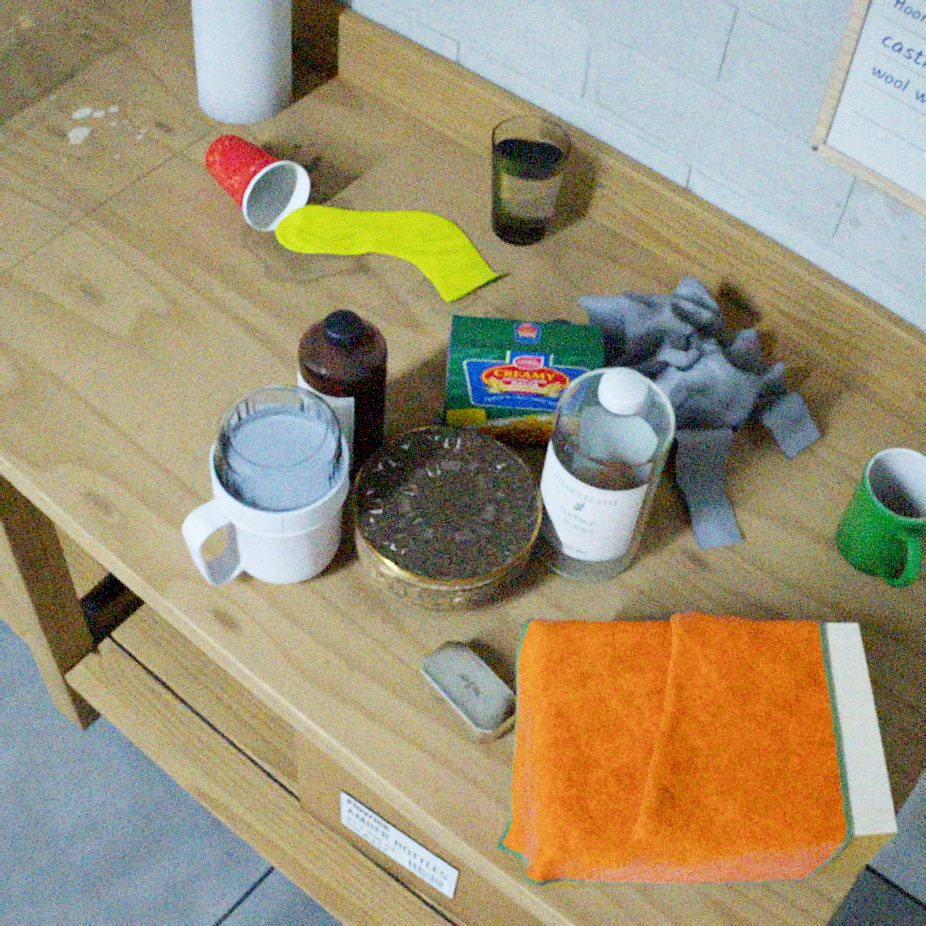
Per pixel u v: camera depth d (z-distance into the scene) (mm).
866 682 968
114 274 1291
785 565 1138
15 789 1852
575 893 946
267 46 1373
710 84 1198
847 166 1128
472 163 1429
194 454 1164
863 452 1222
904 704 1060
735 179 1249
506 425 1170
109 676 1777
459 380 1122
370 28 1426
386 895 1621
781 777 914
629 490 1003
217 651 1057
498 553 1032
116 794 1865
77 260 1300
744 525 1161
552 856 874
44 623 1661
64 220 1335
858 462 1214
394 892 1625
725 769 916
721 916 940
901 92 1044
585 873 891
